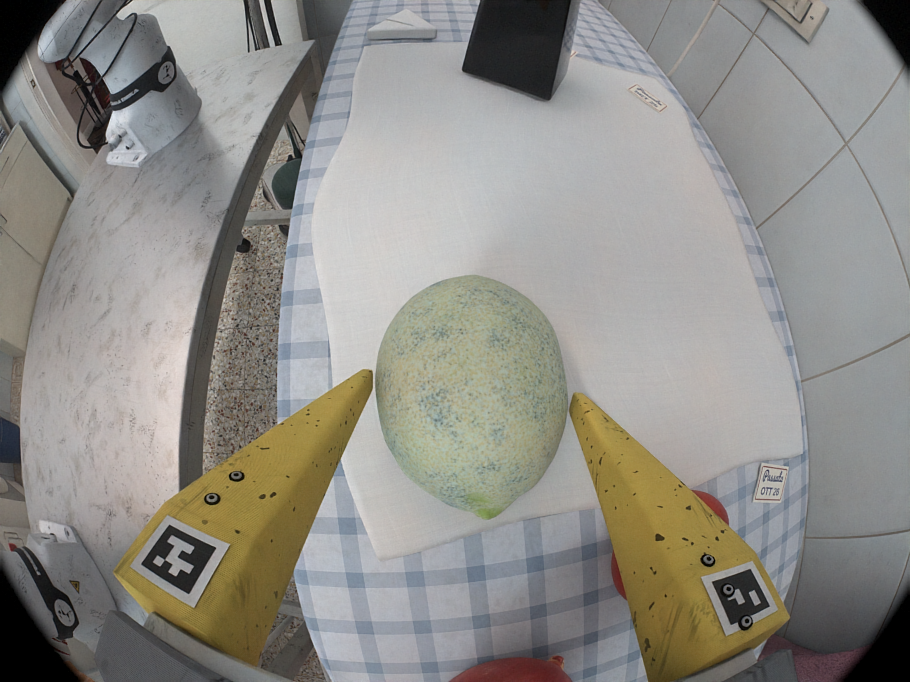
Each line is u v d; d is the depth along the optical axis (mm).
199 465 300
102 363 275
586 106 266
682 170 254
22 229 684
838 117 162
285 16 731
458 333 119
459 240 211
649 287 213
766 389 200
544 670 109
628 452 92
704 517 62
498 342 117
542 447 117
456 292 131
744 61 272
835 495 206
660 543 58
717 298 218
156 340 293
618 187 237
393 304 195
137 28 181
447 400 111
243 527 50
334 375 180
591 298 207
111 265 311
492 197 223
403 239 208
